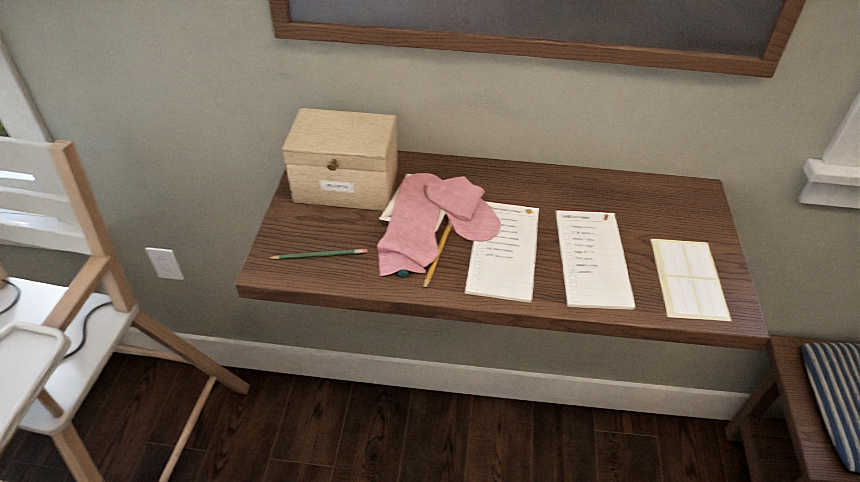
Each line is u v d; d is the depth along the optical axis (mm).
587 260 1031
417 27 1030
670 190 1169
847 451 1239
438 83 1117
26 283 1387
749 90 1053
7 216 1508
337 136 1057
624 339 1606
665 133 1137
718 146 1144
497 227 1076
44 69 1189
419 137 1210
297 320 1712
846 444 1248
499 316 970
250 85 1166
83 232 1191
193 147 1295
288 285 991
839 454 1246
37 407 1172
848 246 1284
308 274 1007
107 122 1271
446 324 1645
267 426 1777
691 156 1167
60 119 1279
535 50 1025
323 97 1167
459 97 1134
